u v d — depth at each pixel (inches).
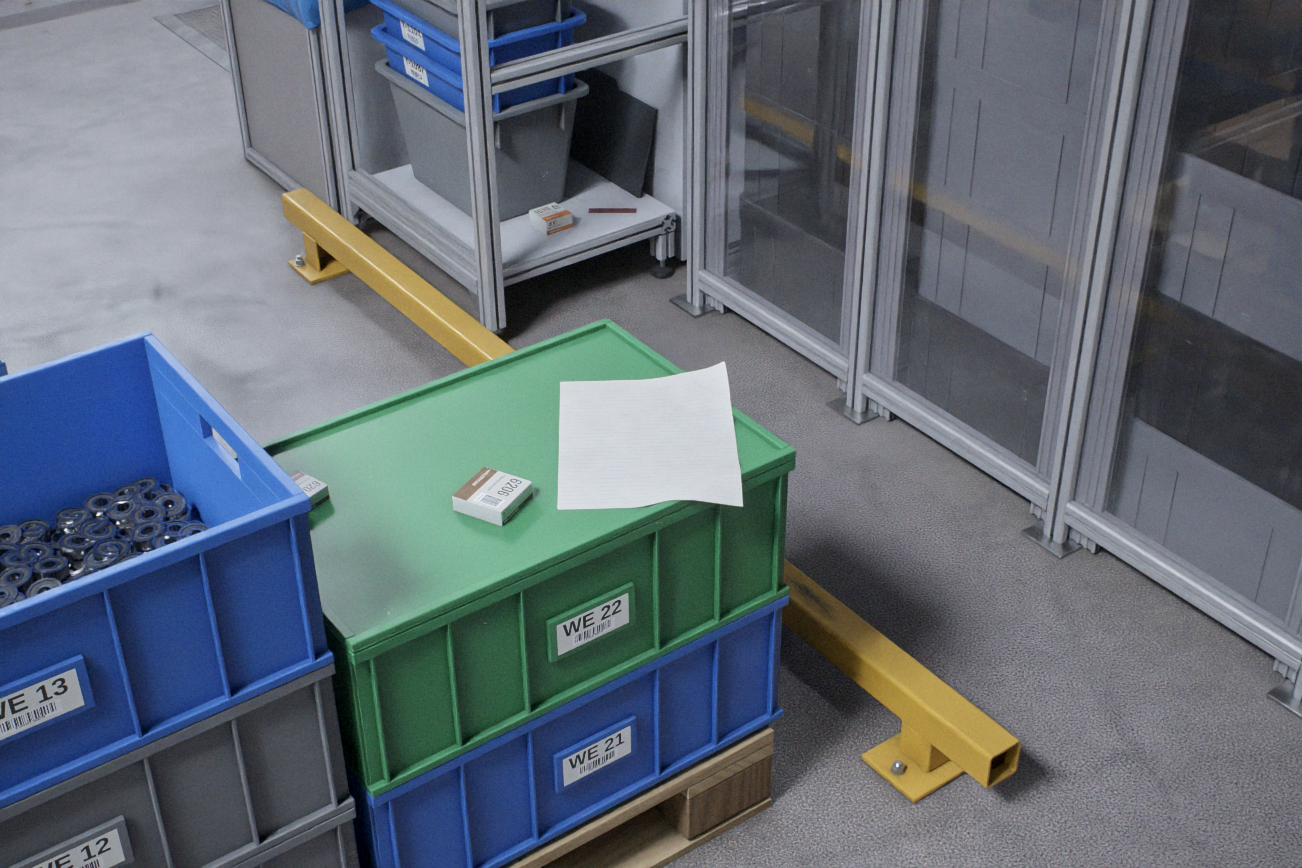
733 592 83.42
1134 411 107.42
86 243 149.10
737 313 138.12
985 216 112.16
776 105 126.41
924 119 118.90
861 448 121.88
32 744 62.54
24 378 72.16
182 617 63.99
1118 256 100.80
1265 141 102.06
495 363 87.50
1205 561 106.22
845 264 122.20
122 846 67.00
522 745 79.13
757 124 129.38
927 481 118.45
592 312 138.41
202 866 70.44
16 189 158.23
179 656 64.75
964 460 120.54
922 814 92.55
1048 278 109.55
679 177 139.99
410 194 143.31
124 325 137.16
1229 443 101.88
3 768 62.25
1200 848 90.40
